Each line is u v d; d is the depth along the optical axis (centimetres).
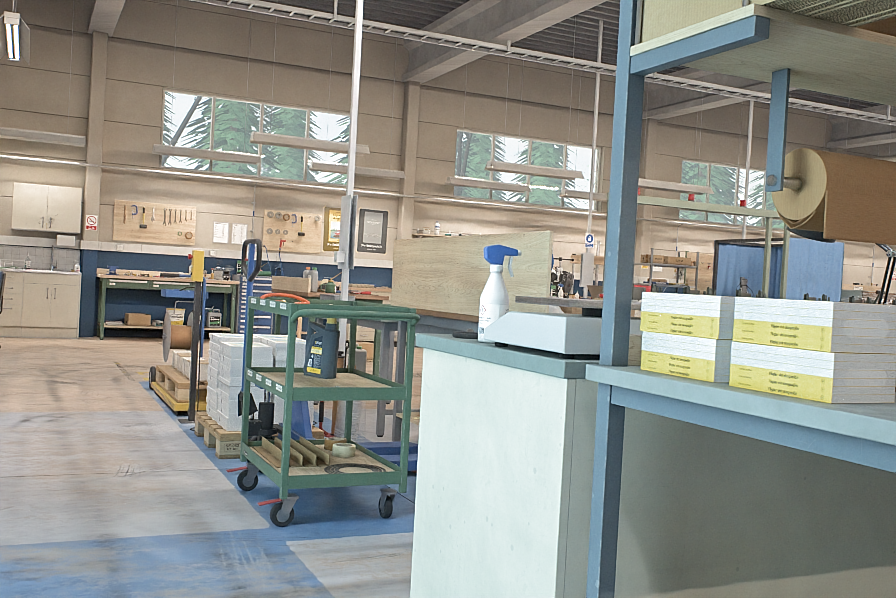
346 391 375.7
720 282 1268.9
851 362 128.5
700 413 148.0
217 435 505.1
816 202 172.0
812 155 173.4
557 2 1049.4
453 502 222.8
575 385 179.7
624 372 161.6
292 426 484.2
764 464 201.6
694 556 194.2
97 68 1271.3
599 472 172.3
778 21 143.3
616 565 185.6
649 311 164.7
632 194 171.0
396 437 575.2
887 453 115.9
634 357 174.1
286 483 366.2
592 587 172.8
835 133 1887.4
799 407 124.9
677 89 1610.7
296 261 1416.7
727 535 197.9
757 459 200.7
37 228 1235.0
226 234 1375.3
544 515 184.3
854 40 151.3
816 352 129.7
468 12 1274.4
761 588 202.7
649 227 1684.0
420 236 1497.6
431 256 523.8
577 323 181.1
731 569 198.8
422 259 535.5
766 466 201.9
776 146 173.3
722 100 1492.4
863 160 177.7
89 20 1250.5
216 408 538.3
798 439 129.2
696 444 193.2
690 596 194.2
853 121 1847.3
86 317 1278.0
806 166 174.6
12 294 1202.7
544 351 200.8
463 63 1338.4
